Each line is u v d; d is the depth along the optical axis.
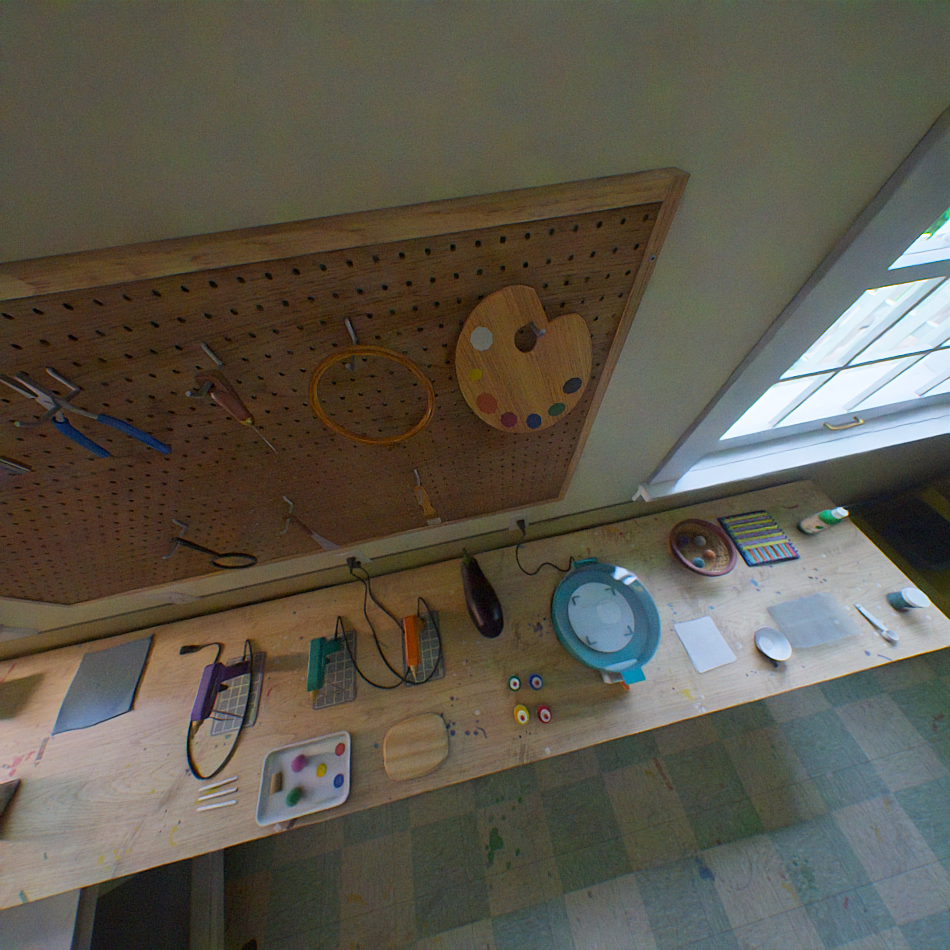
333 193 0.258
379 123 0.231
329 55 0.203
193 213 0.250
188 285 0.270
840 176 0.330
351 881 1.248
